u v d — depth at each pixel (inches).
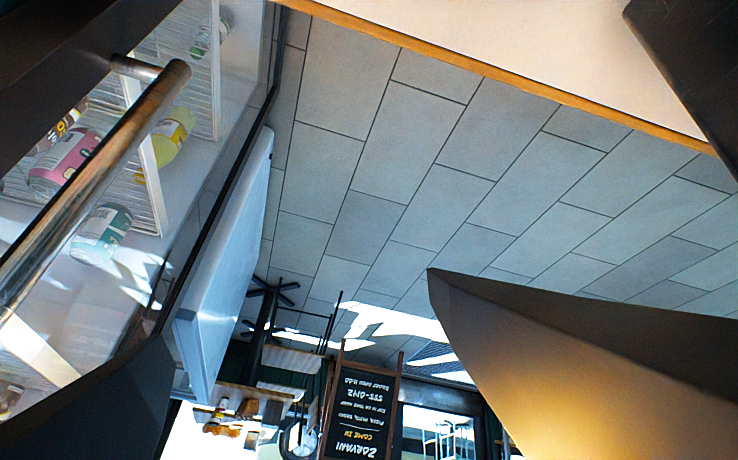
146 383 2.94
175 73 13.62
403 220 76.18
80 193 9.95
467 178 65.54
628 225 70.18
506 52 12.20
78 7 12.08
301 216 78.92
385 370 126.59
